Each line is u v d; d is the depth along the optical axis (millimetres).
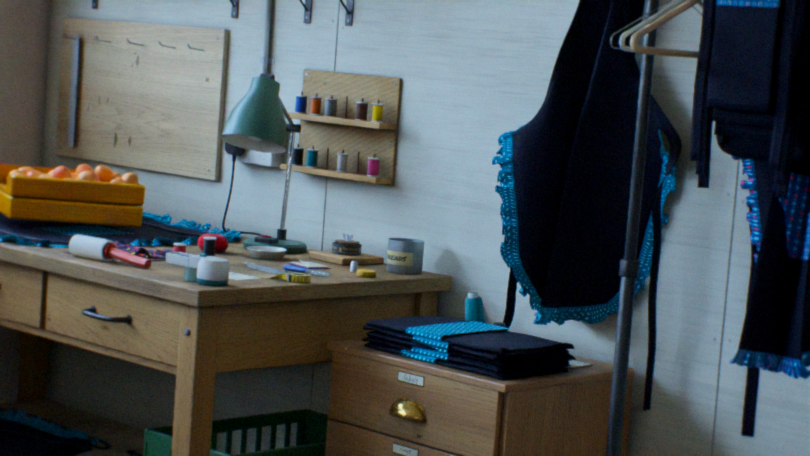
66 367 5278
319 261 4273
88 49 5148
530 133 3823
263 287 3764
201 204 4840
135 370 5052
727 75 3264
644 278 3829
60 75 5244
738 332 3672
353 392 3813
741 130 3284
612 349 3894
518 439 3573
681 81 3757
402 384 3713
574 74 3862
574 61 3860
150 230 4651
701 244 3730
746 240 3654
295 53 4572
